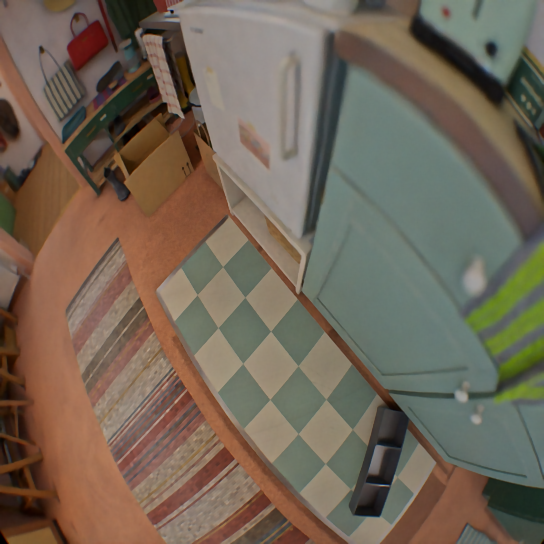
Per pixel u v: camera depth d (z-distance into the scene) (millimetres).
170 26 470
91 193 1317
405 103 181
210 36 346
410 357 477
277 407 825
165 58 552
